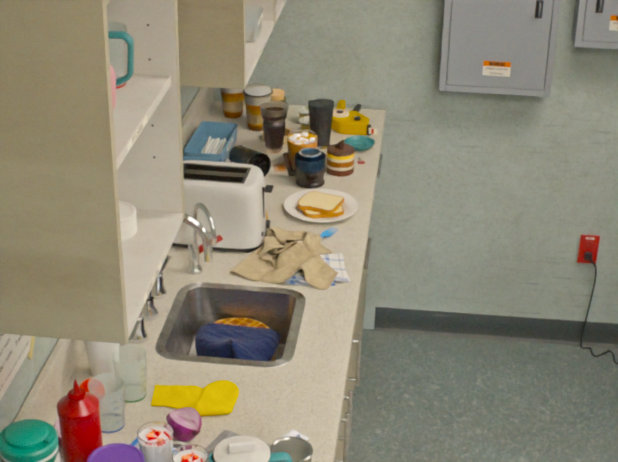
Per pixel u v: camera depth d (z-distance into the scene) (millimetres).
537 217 4079
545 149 3955
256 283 2878
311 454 2111
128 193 2166
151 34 2012
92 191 1679
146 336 2634
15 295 1783
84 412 2082
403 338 4325
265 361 2568
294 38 3879
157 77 2036
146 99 1939
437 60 3854
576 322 4256
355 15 3816
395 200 4116
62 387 2444
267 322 2878
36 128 1642
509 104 3895
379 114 3897
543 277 4189
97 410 2103
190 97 3699
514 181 4026
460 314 4300
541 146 3952
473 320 4305
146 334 2635
